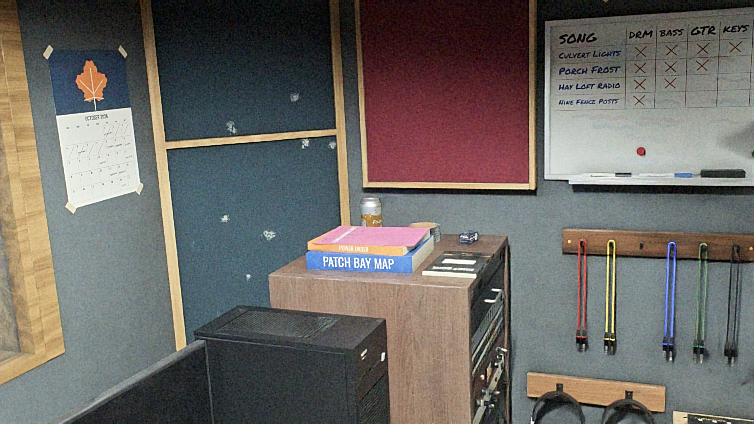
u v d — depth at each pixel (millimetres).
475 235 2106
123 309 2003
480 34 2092
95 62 1874
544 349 2275
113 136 1946
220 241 2258
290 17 2238
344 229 2048
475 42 2101
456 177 2205
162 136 2118
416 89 2193
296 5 2240
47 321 1736
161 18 2076
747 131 1936
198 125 2171
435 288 1695
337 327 1655
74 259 1823
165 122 2128
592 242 2134
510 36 2063
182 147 2148
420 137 2220
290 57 2258
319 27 2283
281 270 1891
